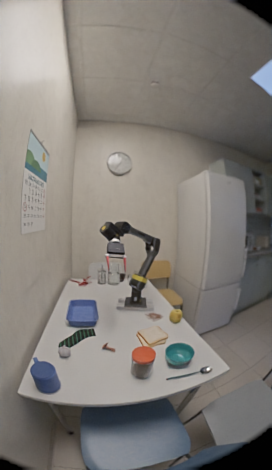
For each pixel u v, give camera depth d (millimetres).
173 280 1963
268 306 1395
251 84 634
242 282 1448
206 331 1312
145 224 1909
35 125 568
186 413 421
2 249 413
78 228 1841
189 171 1951
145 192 1901
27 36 209
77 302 914
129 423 276
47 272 878
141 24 415
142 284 897
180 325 676
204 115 1421
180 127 1818
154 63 813
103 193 1857
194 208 1530
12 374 292
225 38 301
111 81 1097
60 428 340
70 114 1256
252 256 1409
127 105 1485
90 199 1846
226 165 1656
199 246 1428
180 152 1935
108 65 883
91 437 194
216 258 1286
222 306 1318
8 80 268
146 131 1887
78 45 631
